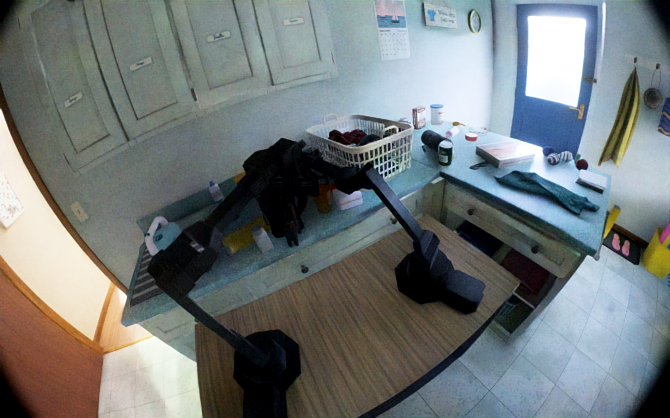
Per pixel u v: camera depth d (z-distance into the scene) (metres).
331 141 0.941
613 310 0.722
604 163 1.164
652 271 0.675
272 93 1.075
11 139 0.771
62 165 0.645
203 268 0.298
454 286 0.564
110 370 1.014
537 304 0.735
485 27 1.574
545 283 0.798
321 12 0.722
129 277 1.045
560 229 0.539
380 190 0.580
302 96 1.158
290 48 0.744
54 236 1.193
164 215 1.017
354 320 0.600
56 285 1.030
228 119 1.026
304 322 0.620
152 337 1.325
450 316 0.539
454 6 1.319
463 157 1.069
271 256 0.736
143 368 1.083
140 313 0.567
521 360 0.821
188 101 0.657
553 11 1.020
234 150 1.109
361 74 1.258
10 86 0.328
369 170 0.589
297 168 0.501
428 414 0.767
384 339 0.533
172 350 1.236
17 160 0.847
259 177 0.403
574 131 1.367
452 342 0.476
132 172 0.874
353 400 0.410
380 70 1.304
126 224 0.942
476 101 1.934
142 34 0.475
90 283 1.487
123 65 0.488
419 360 0.461
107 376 0.963
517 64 1.618
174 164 0.977
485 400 0.729
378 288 0.678
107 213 0.863
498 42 1.663
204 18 0.554
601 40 0.778
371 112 1.413
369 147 0.847
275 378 0.464
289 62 0.771
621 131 0.895
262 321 0.639
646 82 0.571
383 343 0.524
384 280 0.699
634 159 0.874
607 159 1.077
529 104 1.702
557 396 0.562
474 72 1.746
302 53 0.773
